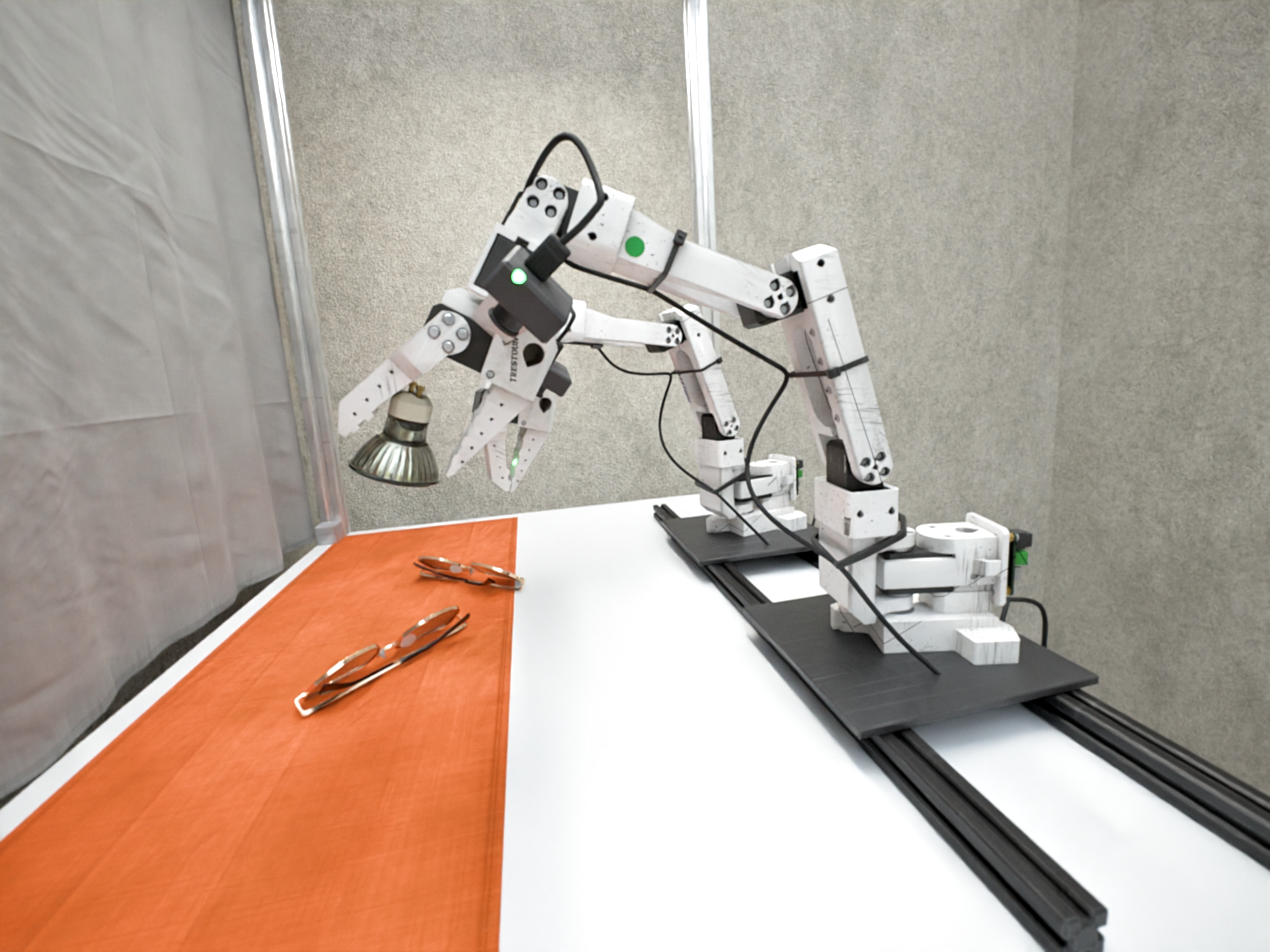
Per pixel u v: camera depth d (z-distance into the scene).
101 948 0.215
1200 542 1.100
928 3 1.132
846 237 1.166
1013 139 1.229
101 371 0.435
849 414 0.319
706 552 0.568
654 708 0.356
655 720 0.344
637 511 0.849
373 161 0.933
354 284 0.954
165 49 0.542
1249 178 0.969
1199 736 1.131
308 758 0.324
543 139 0.993
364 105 0.917
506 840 0.260
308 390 0.761
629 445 1.118
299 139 0.902
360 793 0.294
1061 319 1.336
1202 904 0.208
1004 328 1.299
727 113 1.066
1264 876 0.217
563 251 0.234
